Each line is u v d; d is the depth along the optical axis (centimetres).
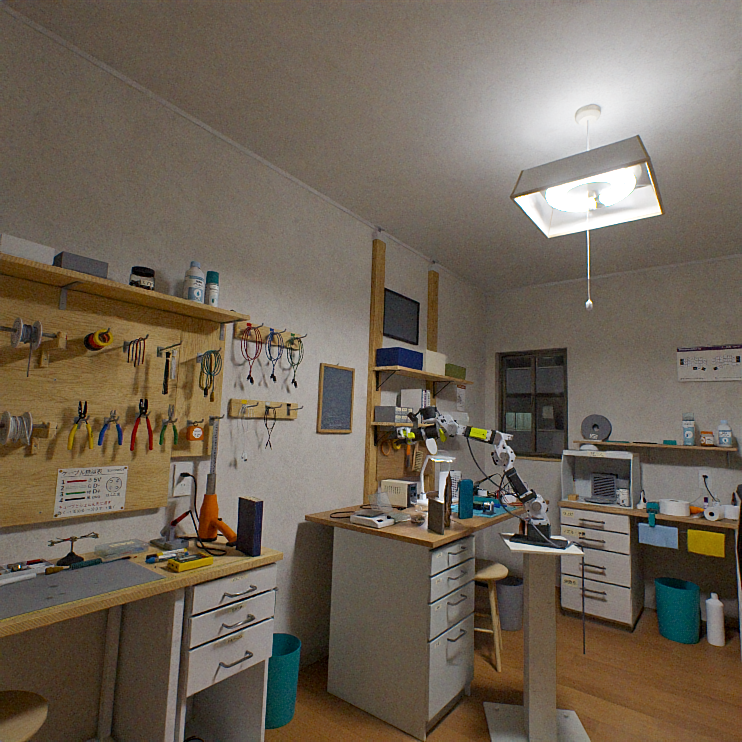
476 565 248.9
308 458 232.1
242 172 206.5
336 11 137.0
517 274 364.4
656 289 335.4
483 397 403.4
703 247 299.4
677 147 196.1
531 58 151.8
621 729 186.2
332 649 205.7
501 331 403.8
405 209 261.2
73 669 146.4
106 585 121.4
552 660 176.7
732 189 227.9
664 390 325.6
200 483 184.1
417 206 257.1
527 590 182.7
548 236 201.2
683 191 231.4
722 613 264.5
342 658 201.8
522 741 175.0
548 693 175.5
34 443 136.8
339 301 255.7
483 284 392.9
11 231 138.0
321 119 186.1
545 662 176.9
